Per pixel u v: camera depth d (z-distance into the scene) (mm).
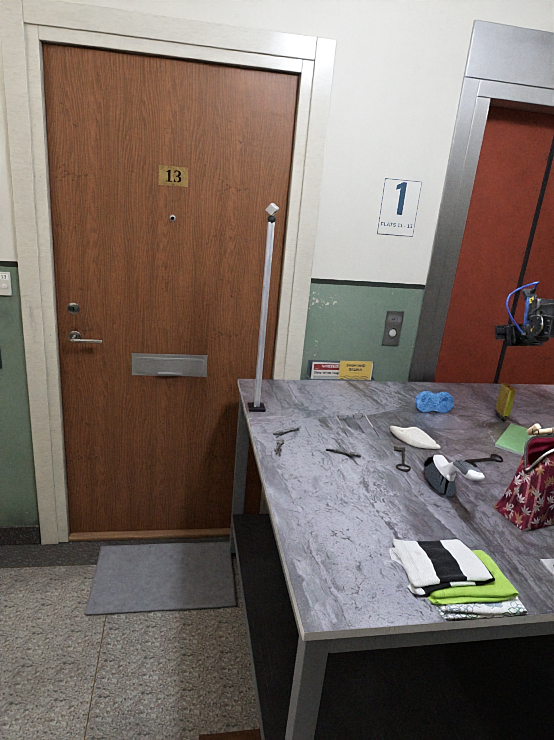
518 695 1603
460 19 1911
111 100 1853
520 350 2649
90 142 1890
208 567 2331
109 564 2294
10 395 2136
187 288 2133
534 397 2276
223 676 1842
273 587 1946
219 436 2396
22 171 1842
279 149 2002
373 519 1338
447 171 2087
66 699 1711
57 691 1734
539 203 2390
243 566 2037
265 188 2045
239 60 1842
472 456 1709
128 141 1909
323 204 2068
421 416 1978
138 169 1947
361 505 1392
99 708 1692
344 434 1780
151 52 1790
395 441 1763
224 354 2260
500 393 2012
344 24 1856
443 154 2074
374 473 1554
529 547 1283
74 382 2196
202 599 2152
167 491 2454
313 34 1852
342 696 1552
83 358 2166
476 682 1635
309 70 1889
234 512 2344
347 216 2100
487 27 1918
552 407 2182
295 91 1940
